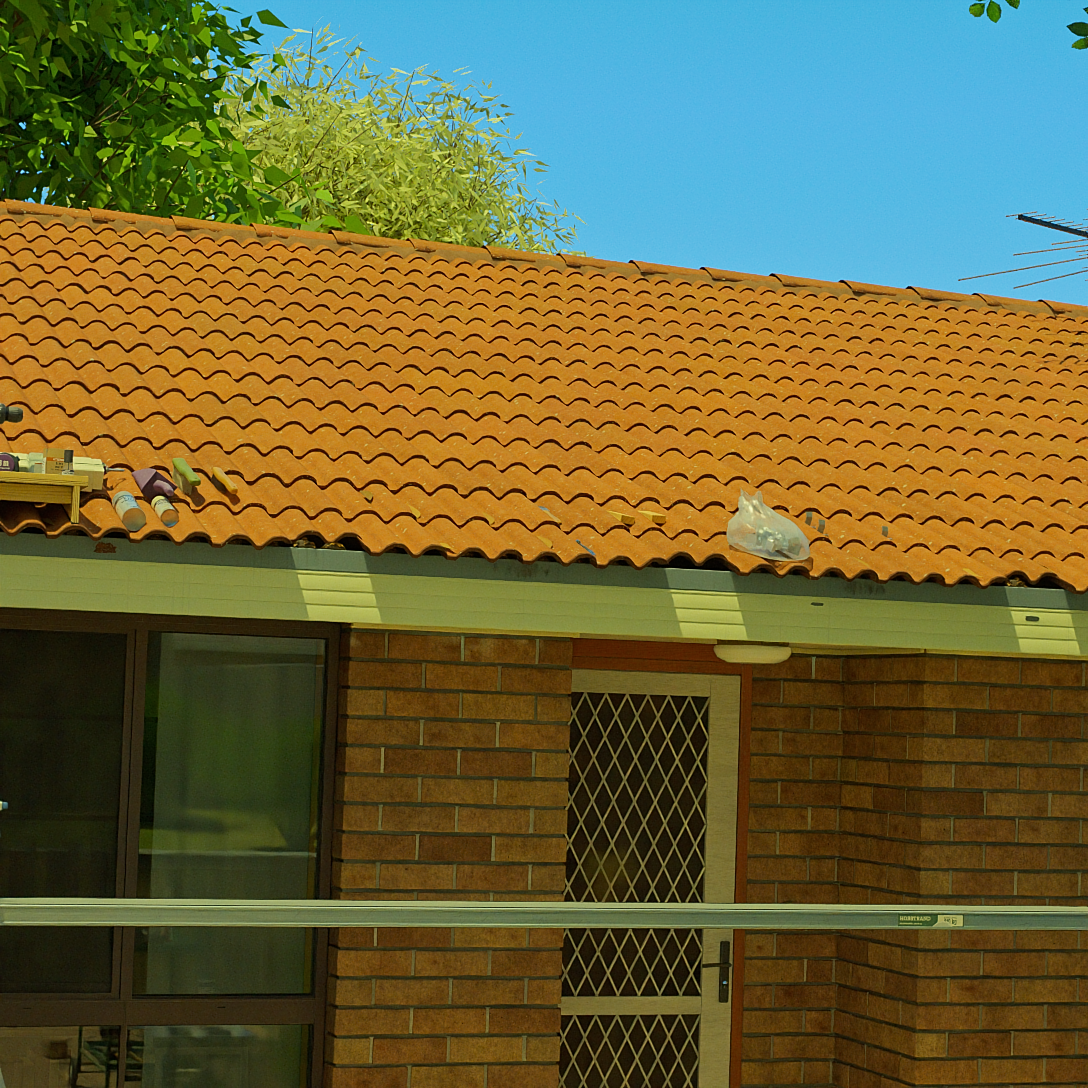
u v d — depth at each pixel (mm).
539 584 7316
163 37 17532
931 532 8179
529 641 7826
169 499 7244
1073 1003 8386
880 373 10806
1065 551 8203
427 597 7205
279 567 7070
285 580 7074
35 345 9078
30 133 20004
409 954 7652
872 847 8545
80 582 6890
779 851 8716
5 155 18781
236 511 7312
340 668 7725
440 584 7220
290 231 11906
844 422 9755
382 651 7671
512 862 7782
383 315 10540
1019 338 12224
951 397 10621
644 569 7424
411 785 7680
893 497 8633
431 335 10253
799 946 8722
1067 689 8438
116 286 10268
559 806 7839
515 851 7778
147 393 8483
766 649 7657
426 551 7386
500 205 48945
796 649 8752
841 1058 8678
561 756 7839
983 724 8321
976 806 8296
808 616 7587
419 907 6591
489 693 7785
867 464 9058
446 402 9004
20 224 11377
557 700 7845
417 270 11592
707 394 9919
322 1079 7717
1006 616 7803
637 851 8552
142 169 18801
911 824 8298
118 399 8311
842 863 8751
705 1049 8590
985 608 7784
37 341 9080
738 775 8685
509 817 7777
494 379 9570
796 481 8594
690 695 8638
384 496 7635
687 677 8637
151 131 19316
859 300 12752
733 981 8636
